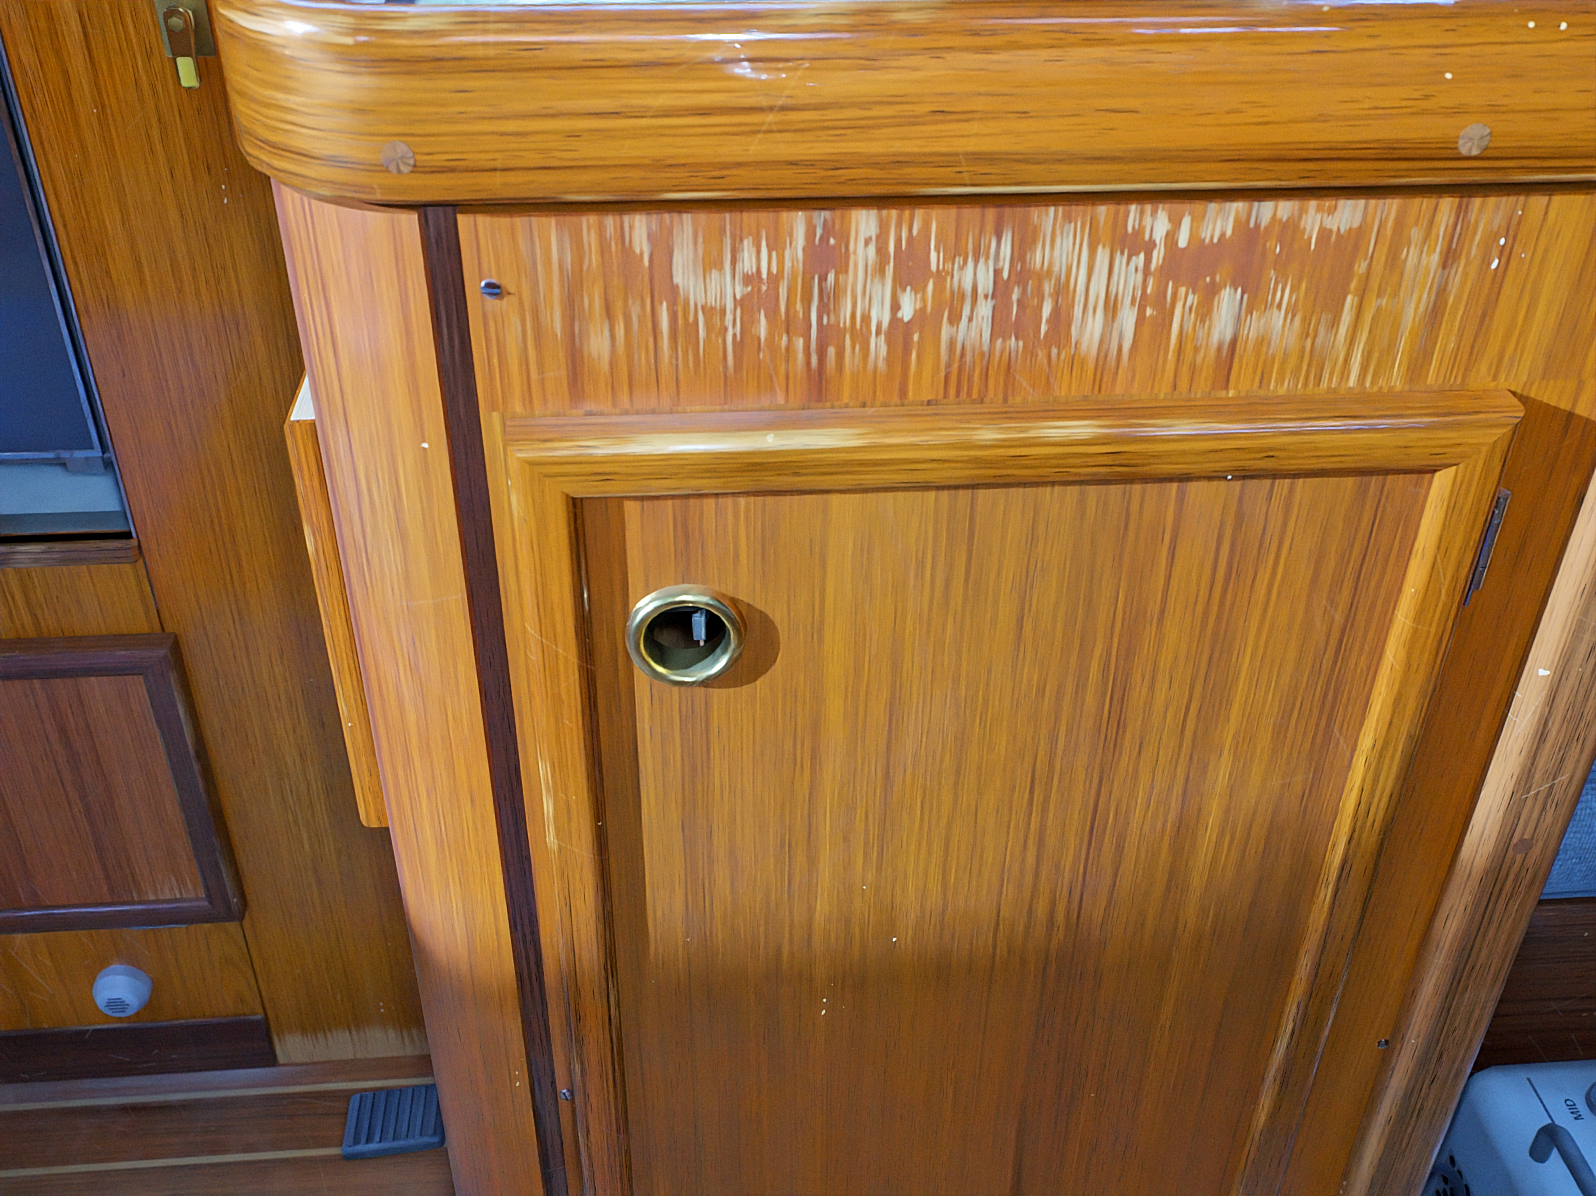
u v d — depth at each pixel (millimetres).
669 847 634
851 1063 721
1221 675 607
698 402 534
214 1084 1281
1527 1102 1011
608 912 646
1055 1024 717
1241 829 656
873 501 548
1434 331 543
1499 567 604
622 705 590
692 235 500
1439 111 490
